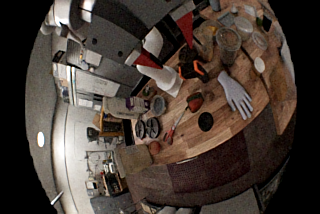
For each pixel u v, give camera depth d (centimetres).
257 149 41.7
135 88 100.9
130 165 40.0
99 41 5.1
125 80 165.2
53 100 99.0
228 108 28.3
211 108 34.1
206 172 90.3
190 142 38.8
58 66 48.0
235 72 26.3
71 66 74.1
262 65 10.3
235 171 59.9
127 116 60.0
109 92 174.5
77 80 100.9
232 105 26.1
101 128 145.6
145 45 28.2
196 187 94.0
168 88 43.8
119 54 7.2
